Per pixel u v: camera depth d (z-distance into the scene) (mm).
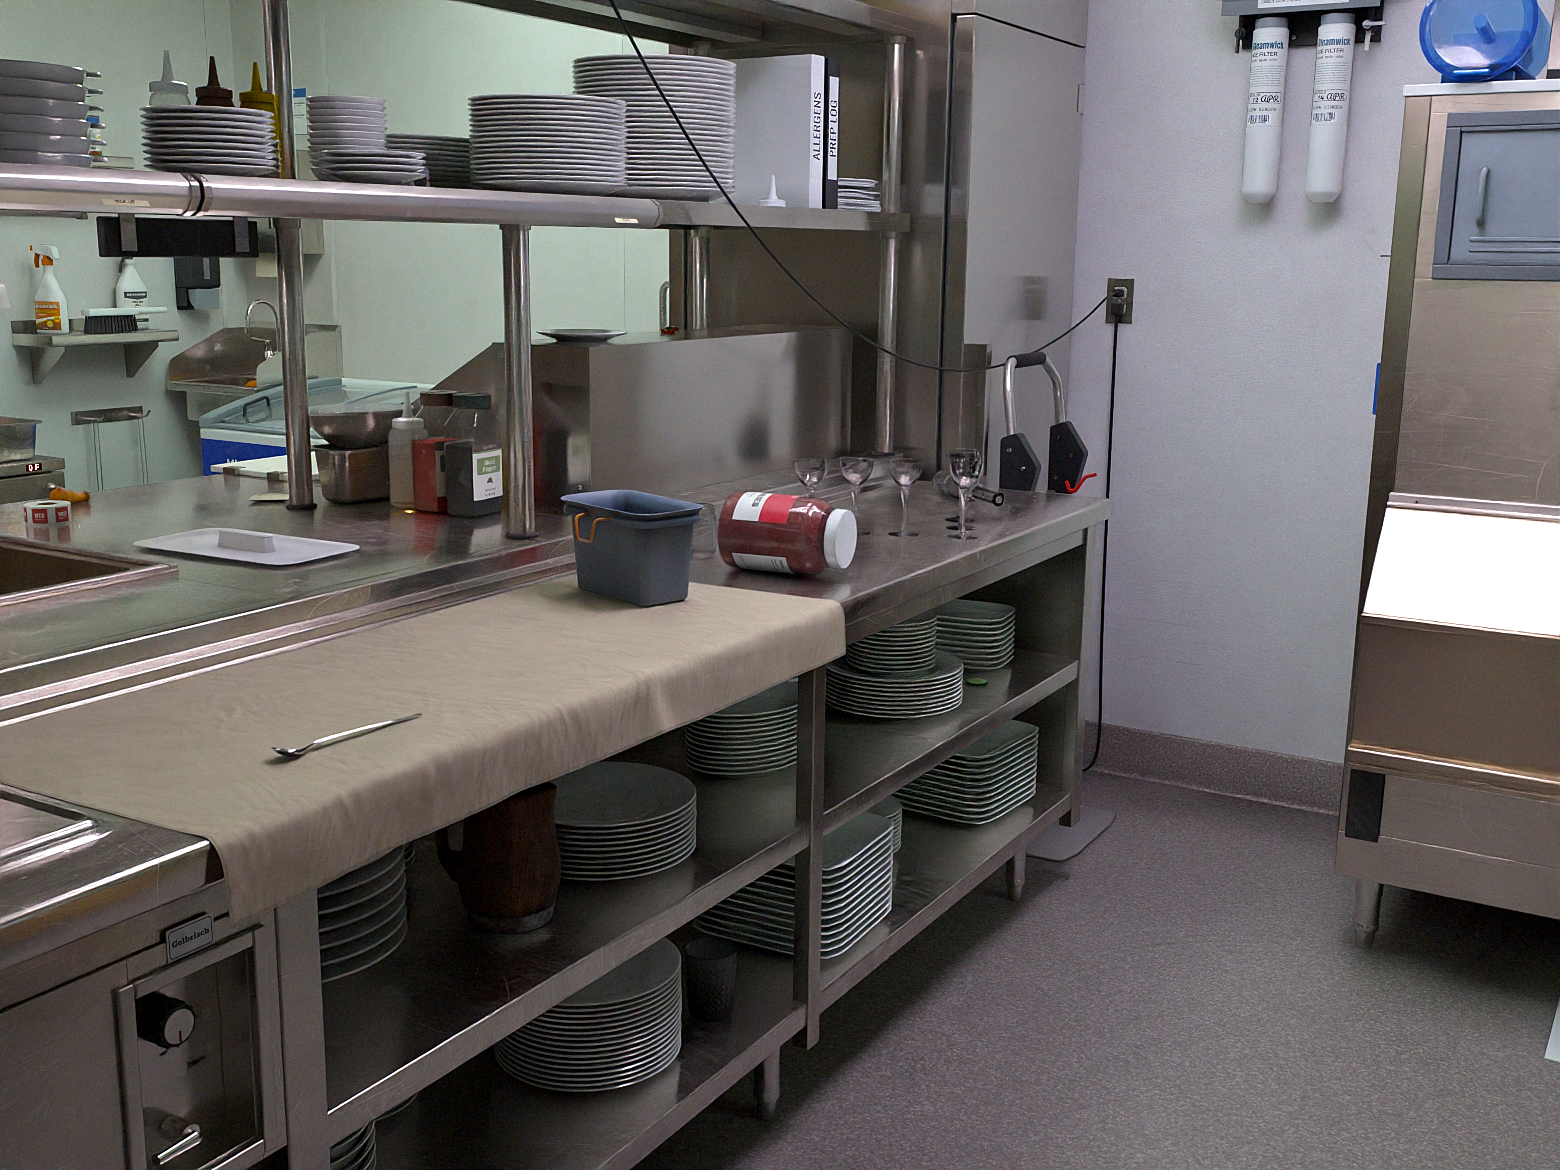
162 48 5245
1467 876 3024
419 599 2224
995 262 3621
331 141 2355
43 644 1825
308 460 2761
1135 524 4103
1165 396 4004
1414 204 2868
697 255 3744
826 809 2438
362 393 5322
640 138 2815
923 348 3572
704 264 3748
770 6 3101
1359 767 2905
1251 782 4053
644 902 2085
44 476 4160
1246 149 3715
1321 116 3606
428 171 2595
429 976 1868
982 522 3014
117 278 5200
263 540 2364
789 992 2477
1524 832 2815
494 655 1992
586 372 2737
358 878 1776
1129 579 4137
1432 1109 2601
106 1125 1343
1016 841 3152
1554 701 2721
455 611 2229
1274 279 3818
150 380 5354
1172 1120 2556
